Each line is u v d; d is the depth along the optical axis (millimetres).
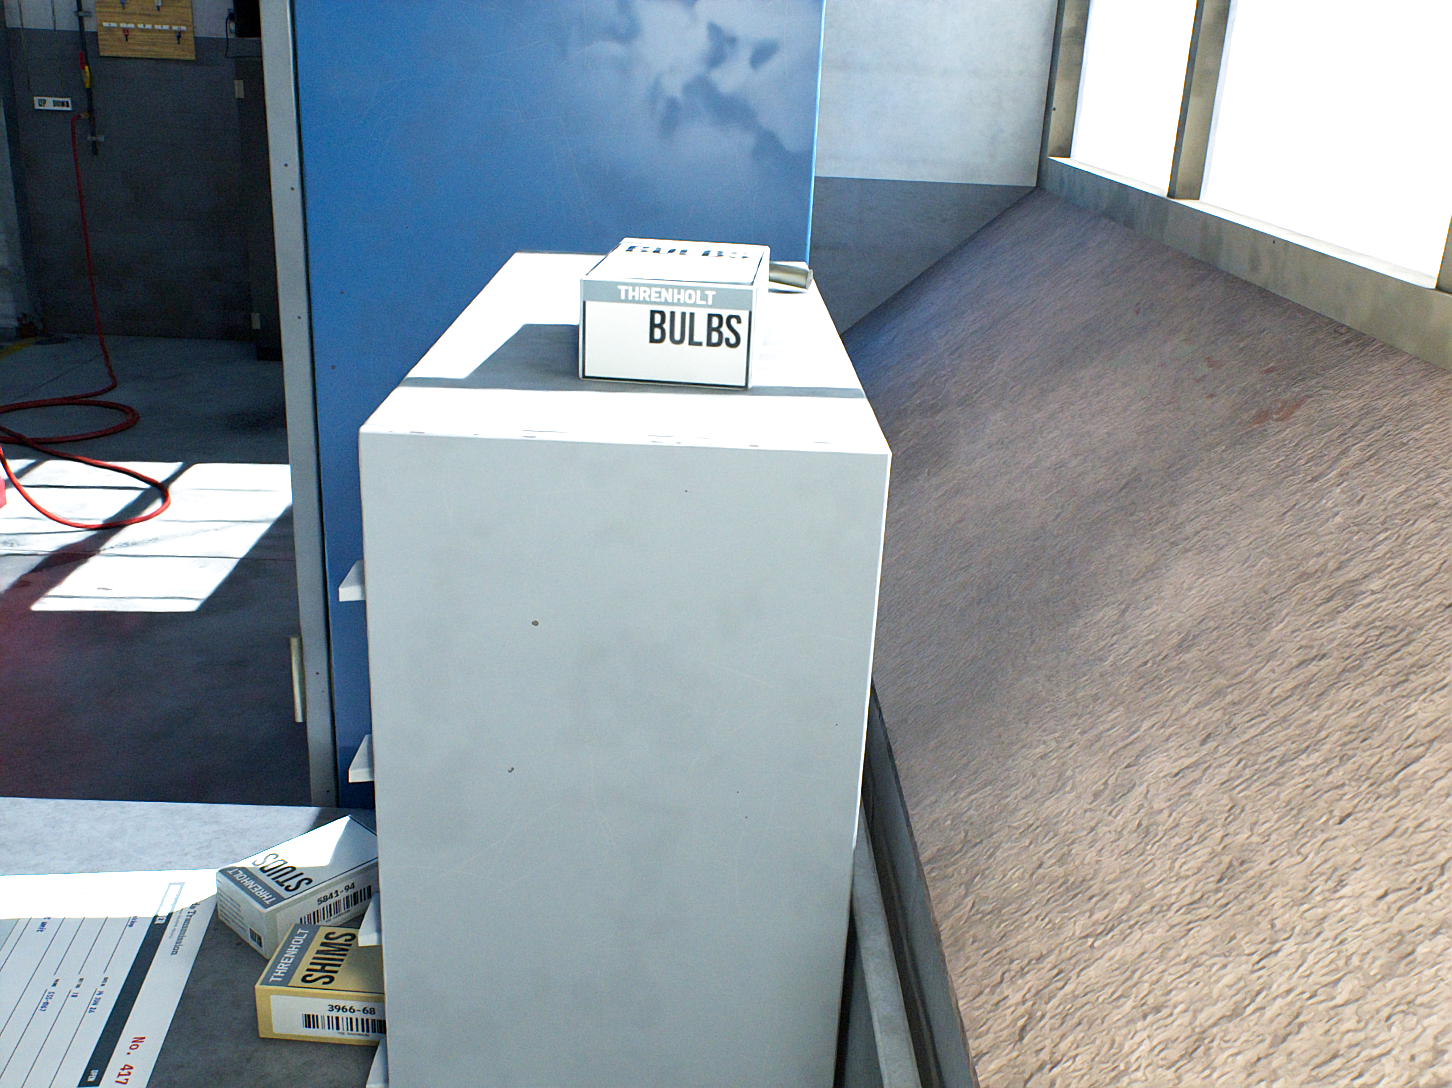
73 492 4353
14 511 4165
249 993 816
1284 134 1057
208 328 6469
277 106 891
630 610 429
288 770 2808
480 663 434
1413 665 371
